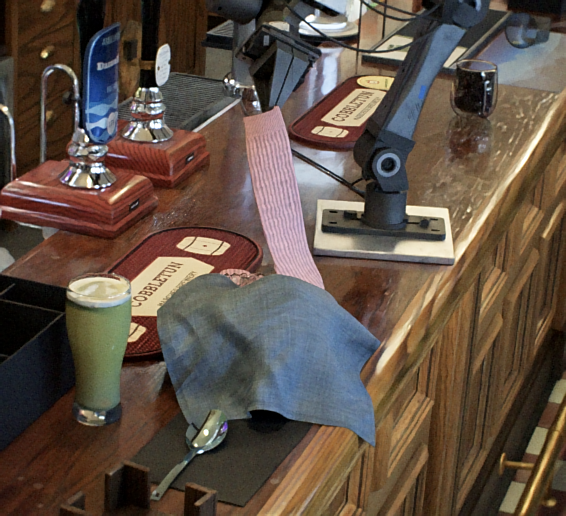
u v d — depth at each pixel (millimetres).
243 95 3072
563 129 3111
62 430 1821
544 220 3837
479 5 2311
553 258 4122
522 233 3396
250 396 1850
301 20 2201
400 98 2350
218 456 1784
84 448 1786
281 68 2169
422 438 2836
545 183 3634
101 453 1778
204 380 1895
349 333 1953
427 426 2861
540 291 3860
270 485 1735
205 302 1921
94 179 2412
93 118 2361
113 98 2390
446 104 3133
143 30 2590
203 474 1745
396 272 2318
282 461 1786
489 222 2541
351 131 2911
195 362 1891
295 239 2213
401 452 2584
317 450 1814
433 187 2672
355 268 2324
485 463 3603
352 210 2458
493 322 3322
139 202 2453
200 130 2886
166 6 6038
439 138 2925
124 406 1885
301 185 2643
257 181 2182
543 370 4206
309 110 3009
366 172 2379
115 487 1644
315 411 1882
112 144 2621
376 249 2363
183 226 2417
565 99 3221
